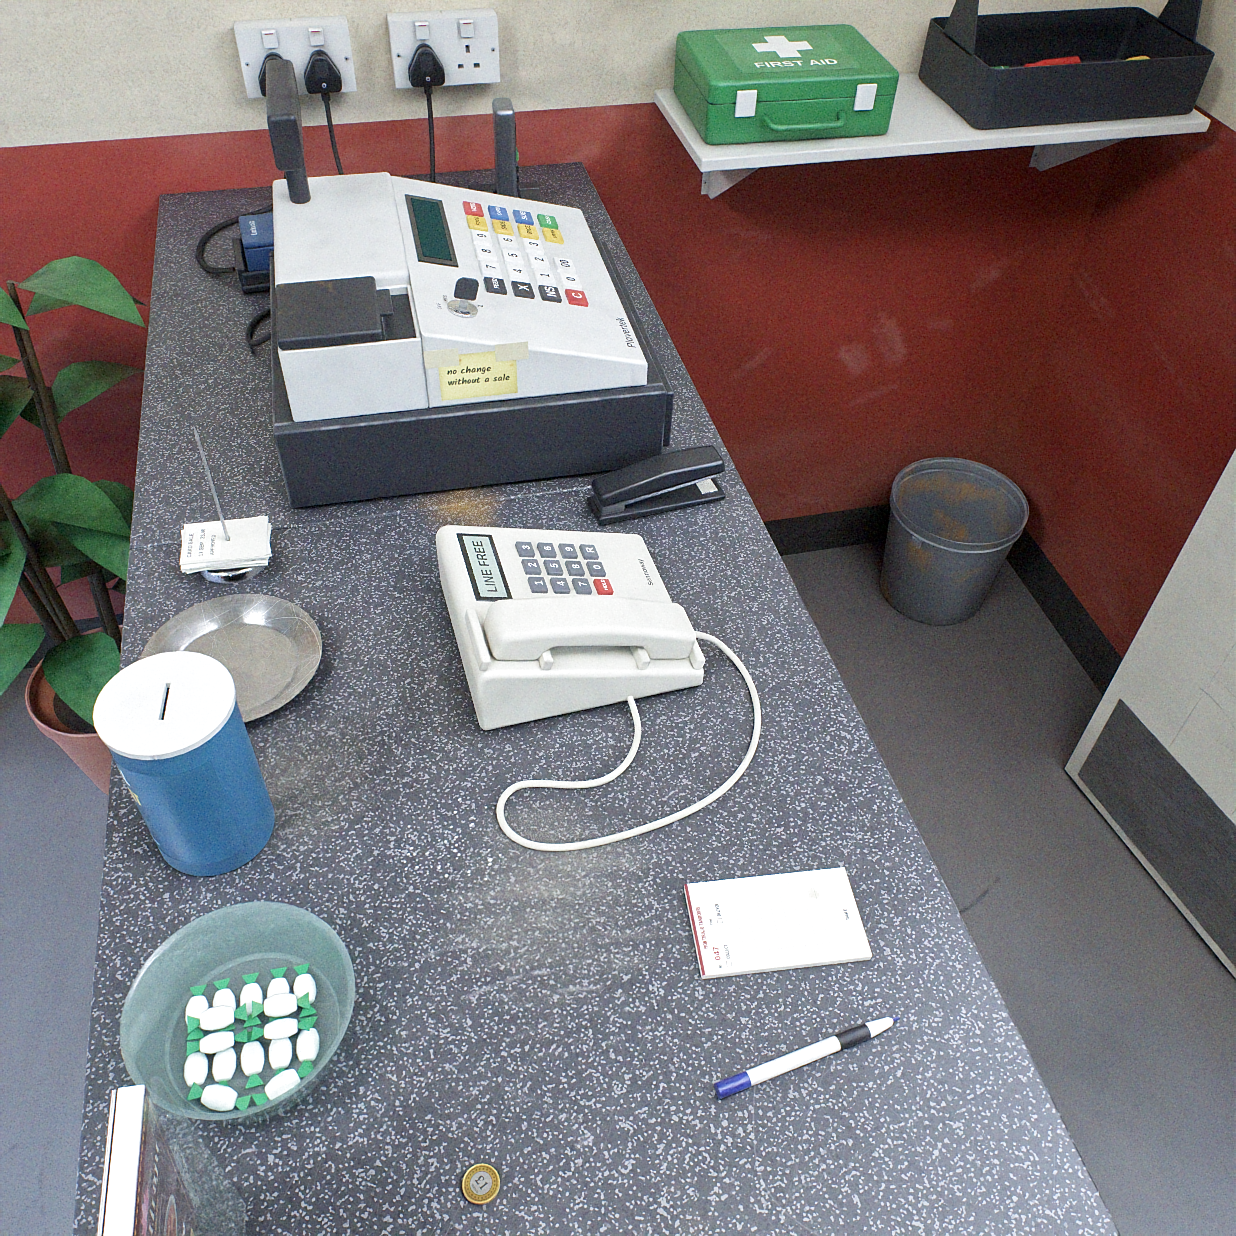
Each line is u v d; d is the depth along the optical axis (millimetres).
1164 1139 1618
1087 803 2027
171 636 989
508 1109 726
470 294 1066
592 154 1713
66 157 1538
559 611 907
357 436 1077
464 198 1259
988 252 2019
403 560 1084
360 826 873
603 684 935
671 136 1723
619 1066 748
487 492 1158
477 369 1067
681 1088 739
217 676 772
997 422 2330
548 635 890
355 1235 672
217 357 1316
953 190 1910
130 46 1461
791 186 1832
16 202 1564
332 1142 709
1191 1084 1675
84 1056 1658
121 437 1867
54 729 1789
